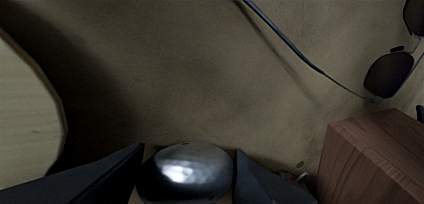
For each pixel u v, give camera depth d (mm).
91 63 63
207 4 74
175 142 97
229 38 86
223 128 111
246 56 96
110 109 73
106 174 55
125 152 70
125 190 70
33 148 58
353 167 172
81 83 64
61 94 62
